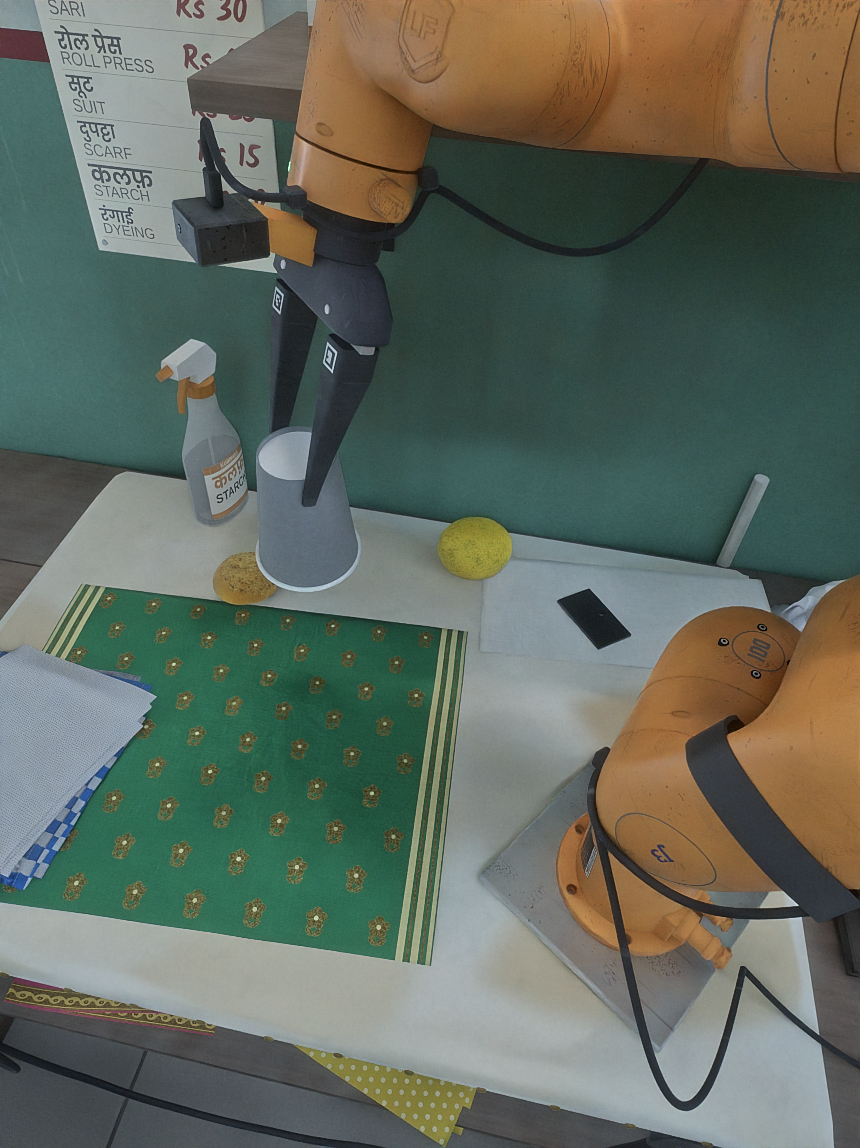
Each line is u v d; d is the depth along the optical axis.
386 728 0.764
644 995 0.592
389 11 0.352
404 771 0.731
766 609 0.898
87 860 0.658
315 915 0.634
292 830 0.685
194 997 0.593
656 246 0.750
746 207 0.710
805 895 0.342
